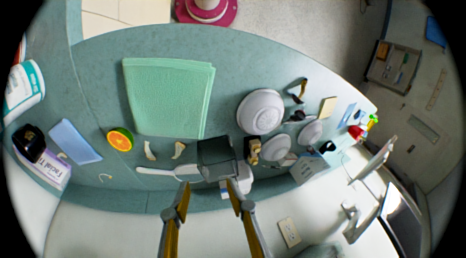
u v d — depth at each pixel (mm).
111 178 251
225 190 331
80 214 152
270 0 532
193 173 310
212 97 191
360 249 181
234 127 248
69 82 70
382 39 685
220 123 232
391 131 903
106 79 107
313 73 200
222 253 242
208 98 183
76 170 178
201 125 214
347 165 661
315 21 665
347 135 524
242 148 304
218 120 226
